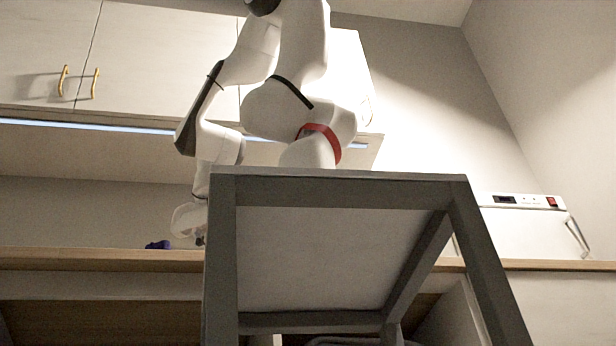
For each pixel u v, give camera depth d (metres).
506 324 0.670
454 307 1.402
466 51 3.000
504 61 2.696
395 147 2.343
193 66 1.920
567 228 1.711
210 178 0.746
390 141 2.363
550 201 1.772
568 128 2.215
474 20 3.009
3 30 1.841
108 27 1.969
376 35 2.919
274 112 1.105
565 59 2.259
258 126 1.113
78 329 1.394
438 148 2.394
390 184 0.799
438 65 2.847
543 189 2.344
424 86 2.693
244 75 1.375
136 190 1.909
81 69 1.791
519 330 0.668
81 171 1.863
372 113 1.896
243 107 1.122
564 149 2.230
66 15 1.966
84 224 1.775
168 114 1.734
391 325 1.083
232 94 1.863
